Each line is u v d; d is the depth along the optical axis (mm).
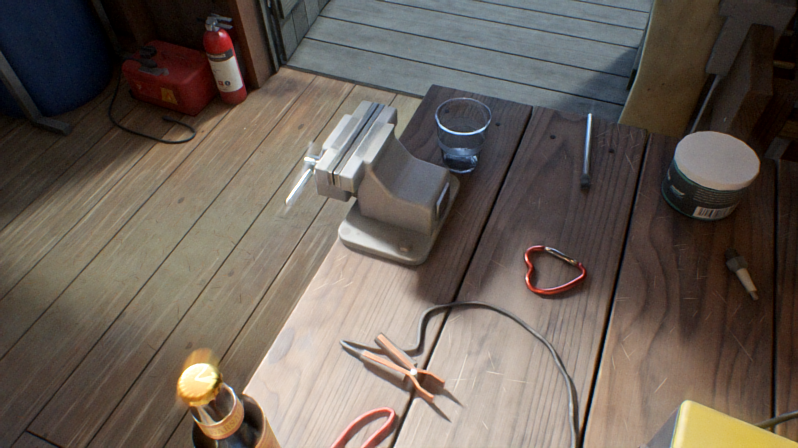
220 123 2363
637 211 811
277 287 1838
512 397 644
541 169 870
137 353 1705
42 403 1615
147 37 2592
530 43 2652
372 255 777
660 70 1247
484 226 818
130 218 2051
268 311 1782
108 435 1551
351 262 771
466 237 791
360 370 671
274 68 2553
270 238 1967
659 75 1257
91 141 2319
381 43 2693
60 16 2219
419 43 2682
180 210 2064
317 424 632
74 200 2113
